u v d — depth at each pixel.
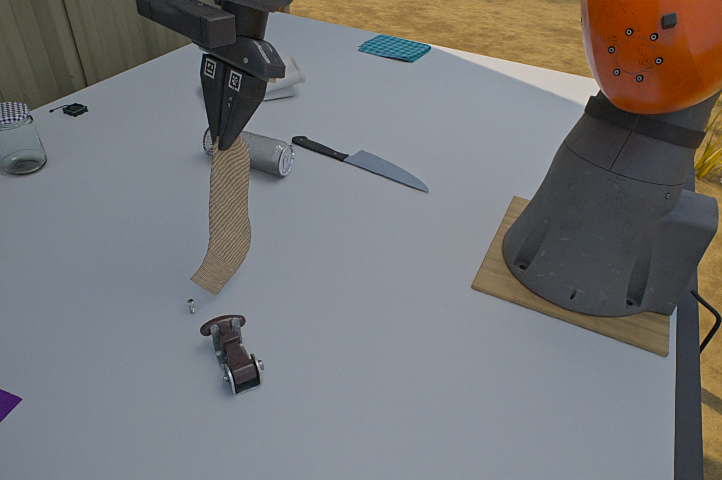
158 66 1.386
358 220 0.913
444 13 4.784
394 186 1.002
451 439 0.600
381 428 0.606
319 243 0.858
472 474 0.570
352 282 0.792
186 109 1.203
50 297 0.734
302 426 0.603
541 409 0.638
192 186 0.965
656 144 0.670
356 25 4.373
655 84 0.546
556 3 5.272
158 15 0.519
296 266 0.812
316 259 0.827
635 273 0.745
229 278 0.741
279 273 0.798
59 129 1.100
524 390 0.658
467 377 0.668
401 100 1.306
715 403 1.651
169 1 0.503
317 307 0.748
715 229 0.684
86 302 0.731
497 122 1.241
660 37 0.523
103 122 1.134
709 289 2.066
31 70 1.223
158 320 0.713
